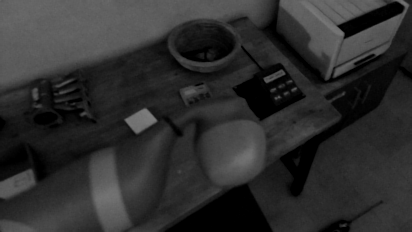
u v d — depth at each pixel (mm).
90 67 1292
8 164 1011
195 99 1225
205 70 1287
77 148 1065
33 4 1058
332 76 1561
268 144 1153
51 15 1108
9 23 1058
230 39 1438
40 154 1041
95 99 1196
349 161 1992
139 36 1358
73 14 1146
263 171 1878
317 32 1468
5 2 1018
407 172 1994
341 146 2055
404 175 1978
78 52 1246
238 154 552
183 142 1120
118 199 505
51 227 470
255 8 1663
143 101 1214
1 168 1002
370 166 1988
